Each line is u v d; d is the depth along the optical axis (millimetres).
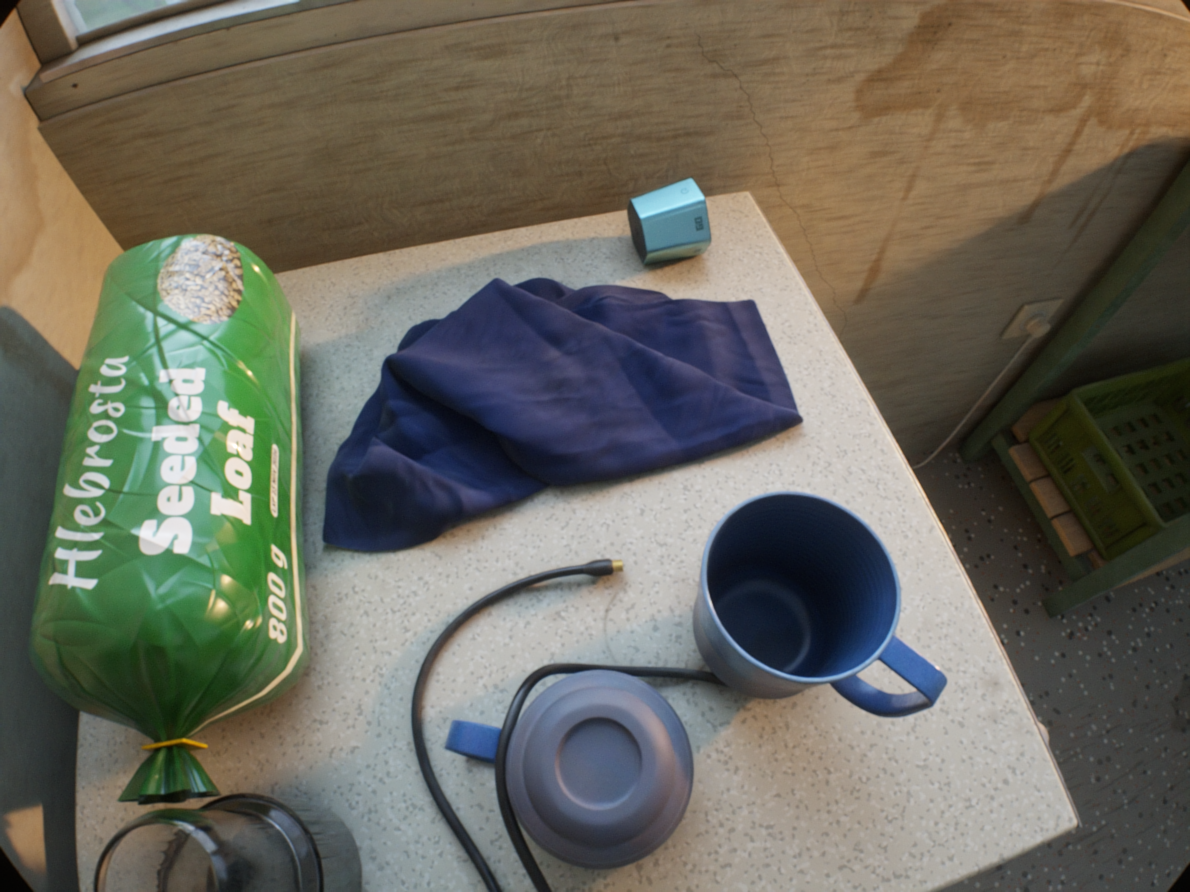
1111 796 999
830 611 337
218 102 450
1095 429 1042
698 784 318
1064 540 1118
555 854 233
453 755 327
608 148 575
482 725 272
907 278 845
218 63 433
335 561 387
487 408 401
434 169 552
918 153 659
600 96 530
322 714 338
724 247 533
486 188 581
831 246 757
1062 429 1127
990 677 342
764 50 524
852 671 253
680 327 470
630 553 387
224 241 382
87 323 465
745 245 534
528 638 360
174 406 305
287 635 307
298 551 358
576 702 250
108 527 264
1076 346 1018
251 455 325
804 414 440
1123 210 817
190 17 431
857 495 406
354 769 323
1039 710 1093
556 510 403
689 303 483
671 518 399
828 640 336
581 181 599
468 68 482
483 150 548
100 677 242
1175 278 1014
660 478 415
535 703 261
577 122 546
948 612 363
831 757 323
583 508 404
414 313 497
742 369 458
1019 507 1318
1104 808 989
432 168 550
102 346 324
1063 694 1105
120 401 301
